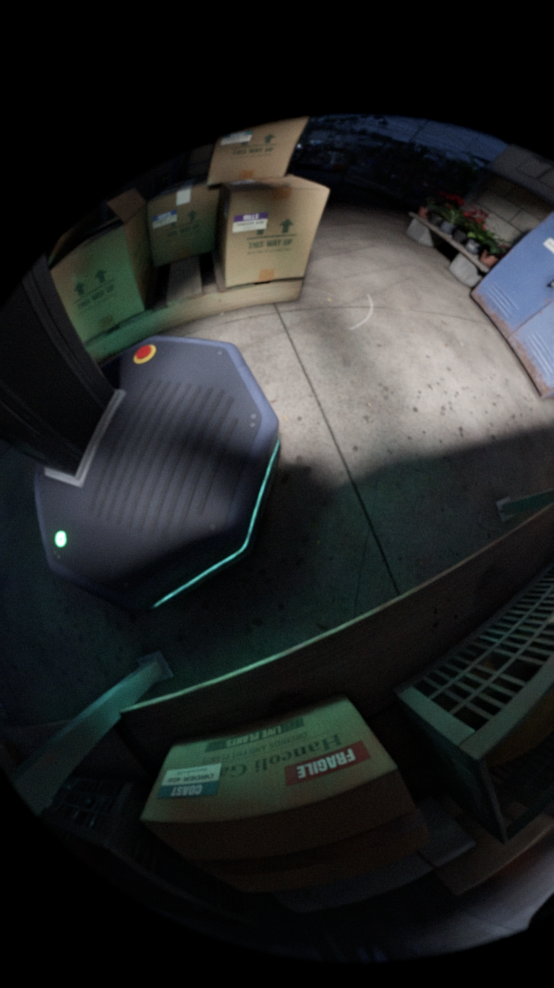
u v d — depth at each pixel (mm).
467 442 809
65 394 158
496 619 437
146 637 470
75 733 127
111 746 219
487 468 824
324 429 661
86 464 260
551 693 383
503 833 191
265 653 558
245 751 244
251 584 568
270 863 118
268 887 101
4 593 263
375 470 691
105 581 267
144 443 304
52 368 109
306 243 428
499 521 812
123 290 276
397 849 165
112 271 184
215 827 117
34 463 356
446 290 968
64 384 147
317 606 608
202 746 255
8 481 292
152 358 310
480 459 818
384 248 905
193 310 521
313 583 611
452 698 302
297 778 189
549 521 562
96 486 271
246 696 324
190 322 562
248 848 119
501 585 483
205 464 335
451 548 737
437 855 208
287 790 172
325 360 687
